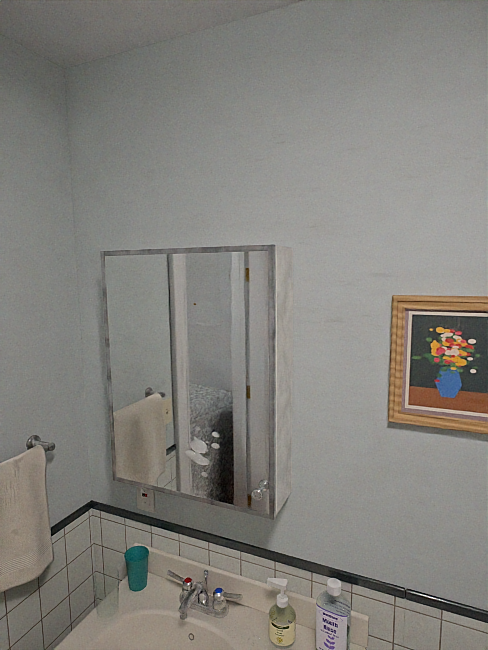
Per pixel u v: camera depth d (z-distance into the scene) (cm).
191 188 116.1
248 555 122.7
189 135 114.3
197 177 114.9
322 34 97.1
